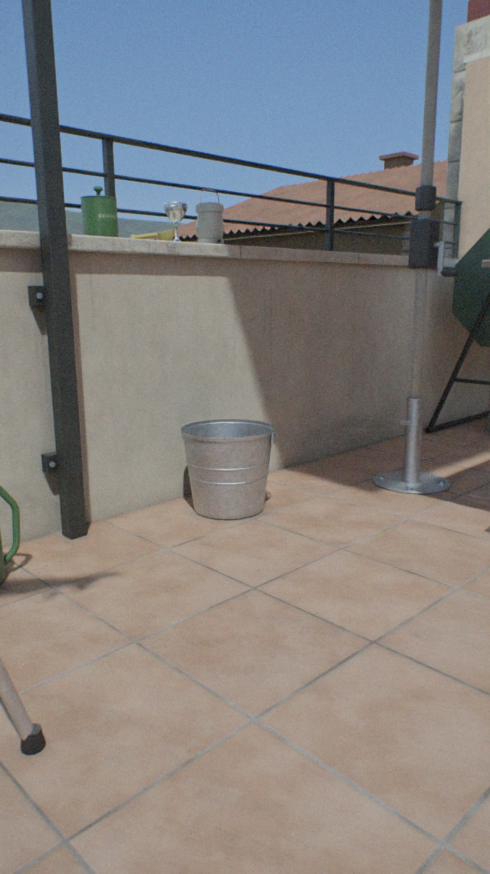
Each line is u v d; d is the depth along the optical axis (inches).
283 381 92.38
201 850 29.82
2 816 31.90
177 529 70.61
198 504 74.47
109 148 77.57
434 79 75.63
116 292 71.00
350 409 104.77
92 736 37.57
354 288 100.68
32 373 65.58
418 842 30.16
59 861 29.34
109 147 77.55
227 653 46.08
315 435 99.41
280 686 42.16
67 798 32.98
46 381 66.78
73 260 66.86
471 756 35.69
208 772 34.65
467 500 79.61
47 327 64.22
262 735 37.50
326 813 31.86
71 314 63.98
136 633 48.94
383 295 106.40
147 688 42.08
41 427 67.17
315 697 40.98
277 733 37.66
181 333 78.17
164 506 78.37
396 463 97.27
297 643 47.32
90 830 31.00
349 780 34.00
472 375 132.63
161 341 76.26
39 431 67.08
